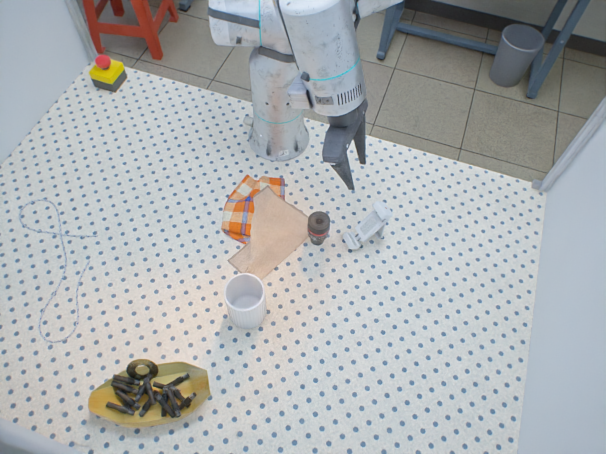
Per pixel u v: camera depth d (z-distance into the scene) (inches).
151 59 103.60
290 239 44.12
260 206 44.93
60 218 44.79
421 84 102.31
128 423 35.76
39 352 38.38
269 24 36.55
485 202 47.28
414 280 42.71
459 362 39.07
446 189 47.94
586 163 40.18
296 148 49.37
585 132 40.87
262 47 38.57
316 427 36.19
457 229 45.58
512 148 93.96
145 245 43.63
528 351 39.72
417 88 101.65
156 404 36.64
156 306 40.69
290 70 40.35
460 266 43.57
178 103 52.75
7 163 47.85
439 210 46.62
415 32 108.69
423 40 109.74
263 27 36.70
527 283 42.91
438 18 114.05
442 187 48.05
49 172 47.45
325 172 48.53
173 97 53.19
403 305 41.46
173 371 37.68
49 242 43.47
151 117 51.57
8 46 44.29
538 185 47.73
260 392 37.37
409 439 35.97
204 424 36.04
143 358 38.41
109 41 106.17
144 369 37.08
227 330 39.82
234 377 37.89
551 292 38.94
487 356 39.40
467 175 48.93
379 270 43.10
